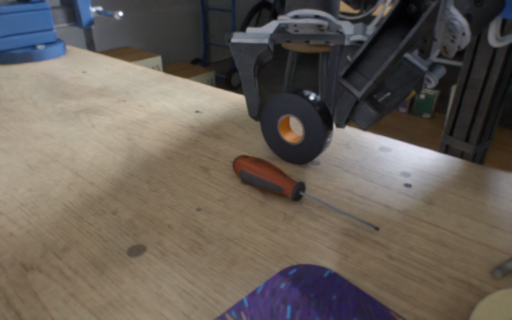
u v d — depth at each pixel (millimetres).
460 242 288
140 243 284
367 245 284
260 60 400
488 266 266
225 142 431
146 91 578
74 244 283
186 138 439
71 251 276
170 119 486
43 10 721
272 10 3337
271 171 330
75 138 437
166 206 325
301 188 321
